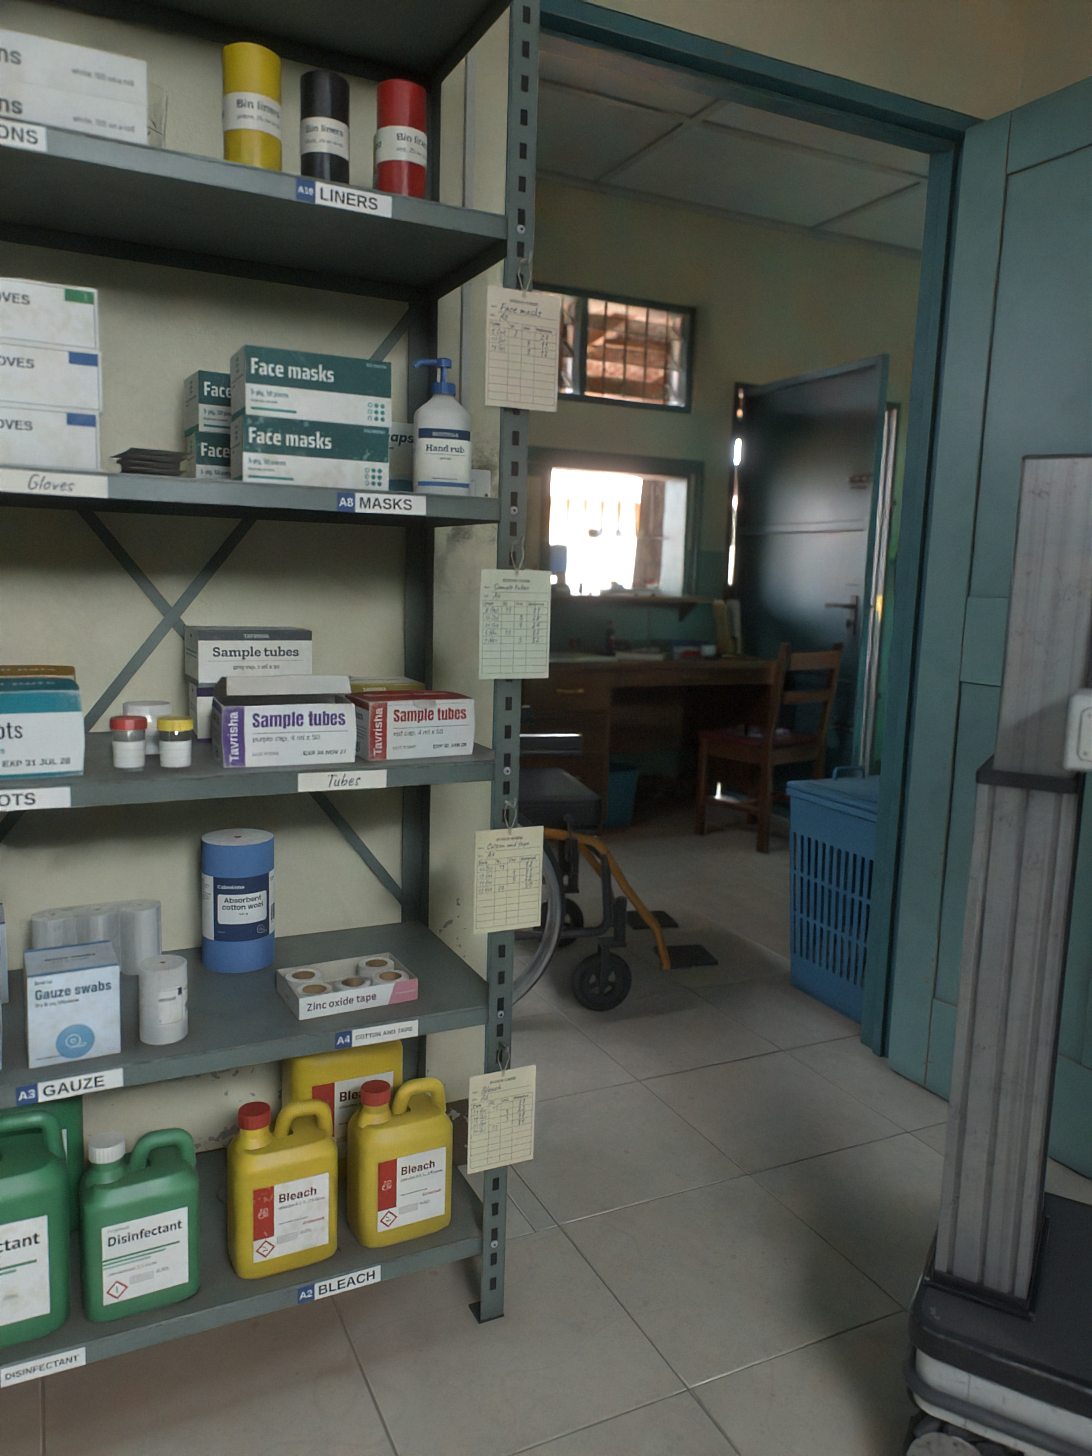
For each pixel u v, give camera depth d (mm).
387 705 1449
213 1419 1415
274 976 1619
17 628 1569
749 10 1952
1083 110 1963
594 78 3771
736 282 5153
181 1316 1403
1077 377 1999
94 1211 1362
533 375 1411
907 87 2129
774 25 1979
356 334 1723
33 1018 1301
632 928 3100
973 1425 1265
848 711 4620
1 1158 1424
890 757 2491
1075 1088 2055
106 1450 1363
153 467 1324
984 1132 1299
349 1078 1705
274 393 1314
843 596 4630
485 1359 1533
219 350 1636
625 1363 1535
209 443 1500
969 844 2254
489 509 1432
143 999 1376
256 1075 1825
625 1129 2174
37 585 1572
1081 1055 2049
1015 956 1259
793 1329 1615
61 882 1644
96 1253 1370
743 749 4433
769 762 4334
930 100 2158
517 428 1429
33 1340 1354
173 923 1728
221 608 1691
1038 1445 1215
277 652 1576
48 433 1211
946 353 2245
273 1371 1500
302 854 1806
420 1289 1676
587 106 3996
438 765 1454
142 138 1219
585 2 1817
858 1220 1894
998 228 2126
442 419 1446
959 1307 1307
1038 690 1228
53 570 1579
